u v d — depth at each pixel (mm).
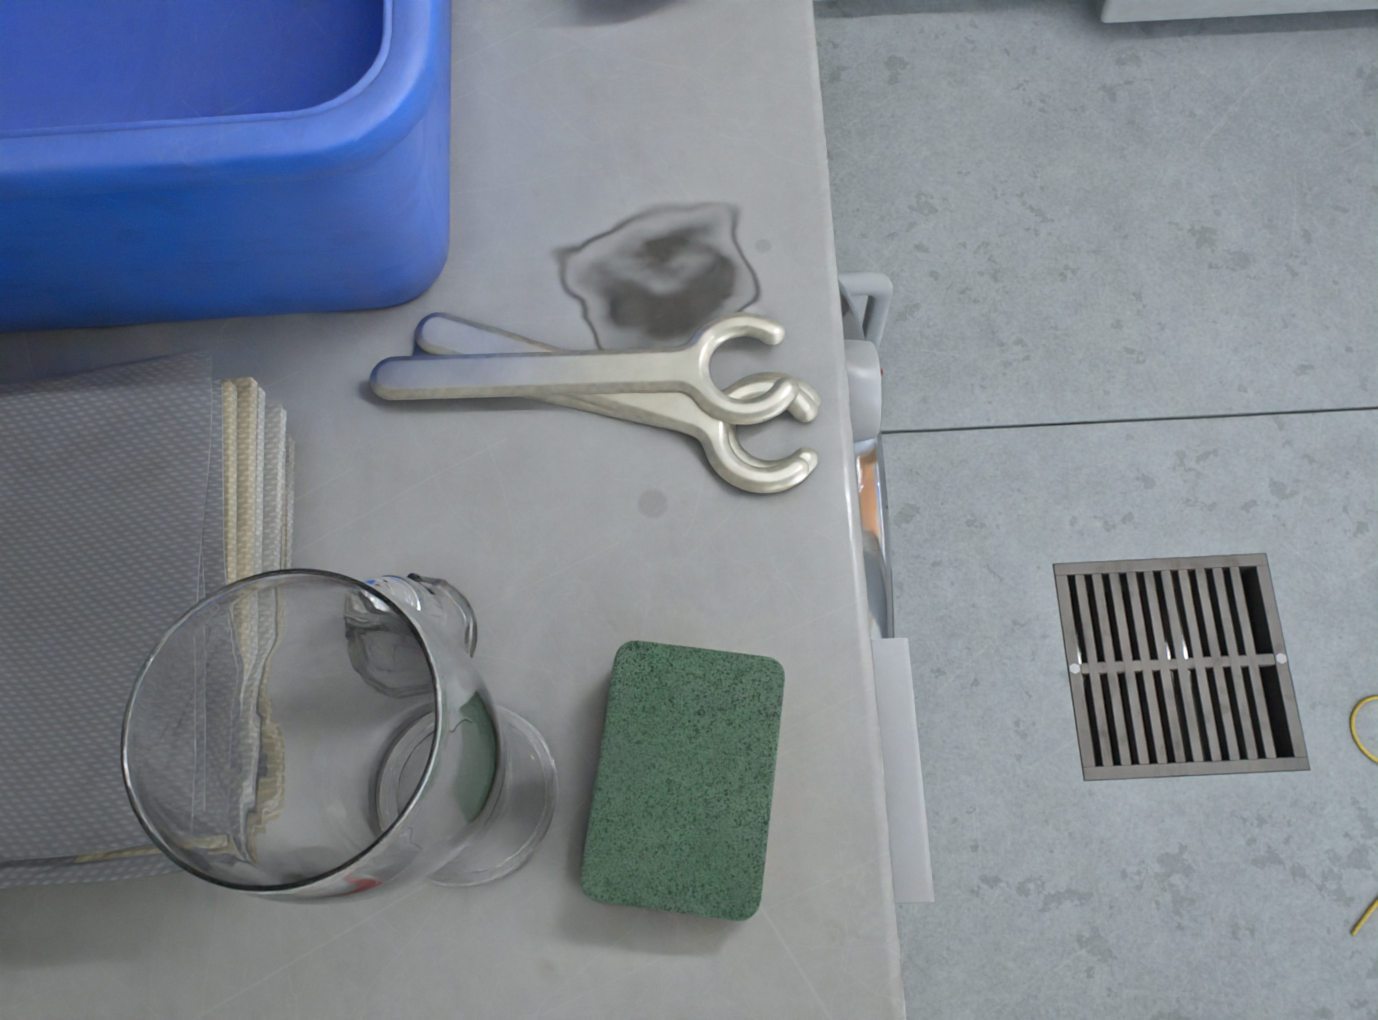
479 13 569
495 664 467
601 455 494
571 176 538
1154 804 1263
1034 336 1443
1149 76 1560
